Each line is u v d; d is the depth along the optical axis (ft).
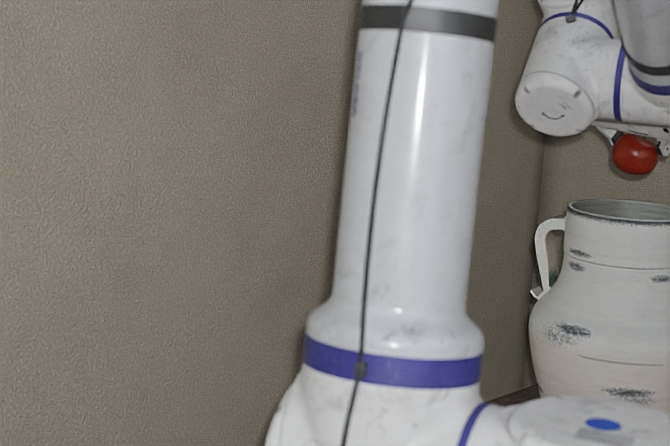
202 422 6.608
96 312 5.964
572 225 5.687
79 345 5.924
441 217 3.436
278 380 6.986
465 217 3.495
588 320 5.543
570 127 5.071
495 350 8.536
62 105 5.620
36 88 5.505
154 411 6.345
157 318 6.252
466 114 3.437
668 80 4.666
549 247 5.964
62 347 5.853
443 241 3.449
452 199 3.447
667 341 5.473
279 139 6.664
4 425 5.690
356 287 3.484
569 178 8.435
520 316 8.692
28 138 5.520
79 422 6.004
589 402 3.566
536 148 8.476
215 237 6.446
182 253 6.299
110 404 6.126
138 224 6.059
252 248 6.657
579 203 5.910
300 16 6.620
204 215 6.364
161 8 5.935
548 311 5.718
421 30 3.371
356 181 3.493
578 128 5.060
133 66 5.873
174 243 6.249
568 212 5.747
